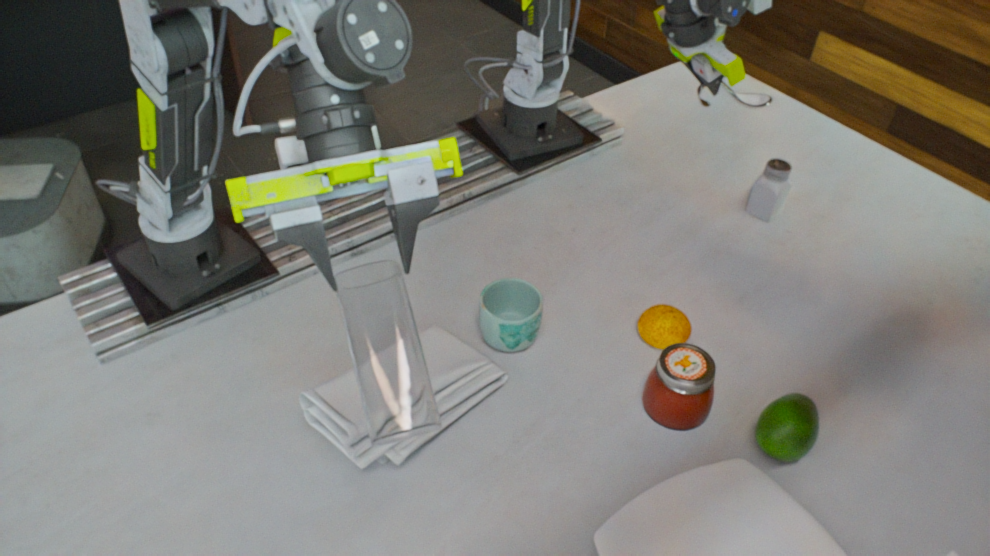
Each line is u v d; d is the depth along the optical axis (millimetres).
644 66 3116
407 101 3134
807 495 910
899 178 1385
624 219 1277
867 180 1378
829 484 921
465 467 924
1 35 2685
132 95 3074
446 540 856
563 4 1199
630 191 1334
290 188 614
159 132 850
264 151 2849
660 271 1187
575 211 1289
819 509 897
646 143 1444
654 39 3018
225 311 1094
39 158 2263
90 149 2828
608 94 1571
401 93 3178
